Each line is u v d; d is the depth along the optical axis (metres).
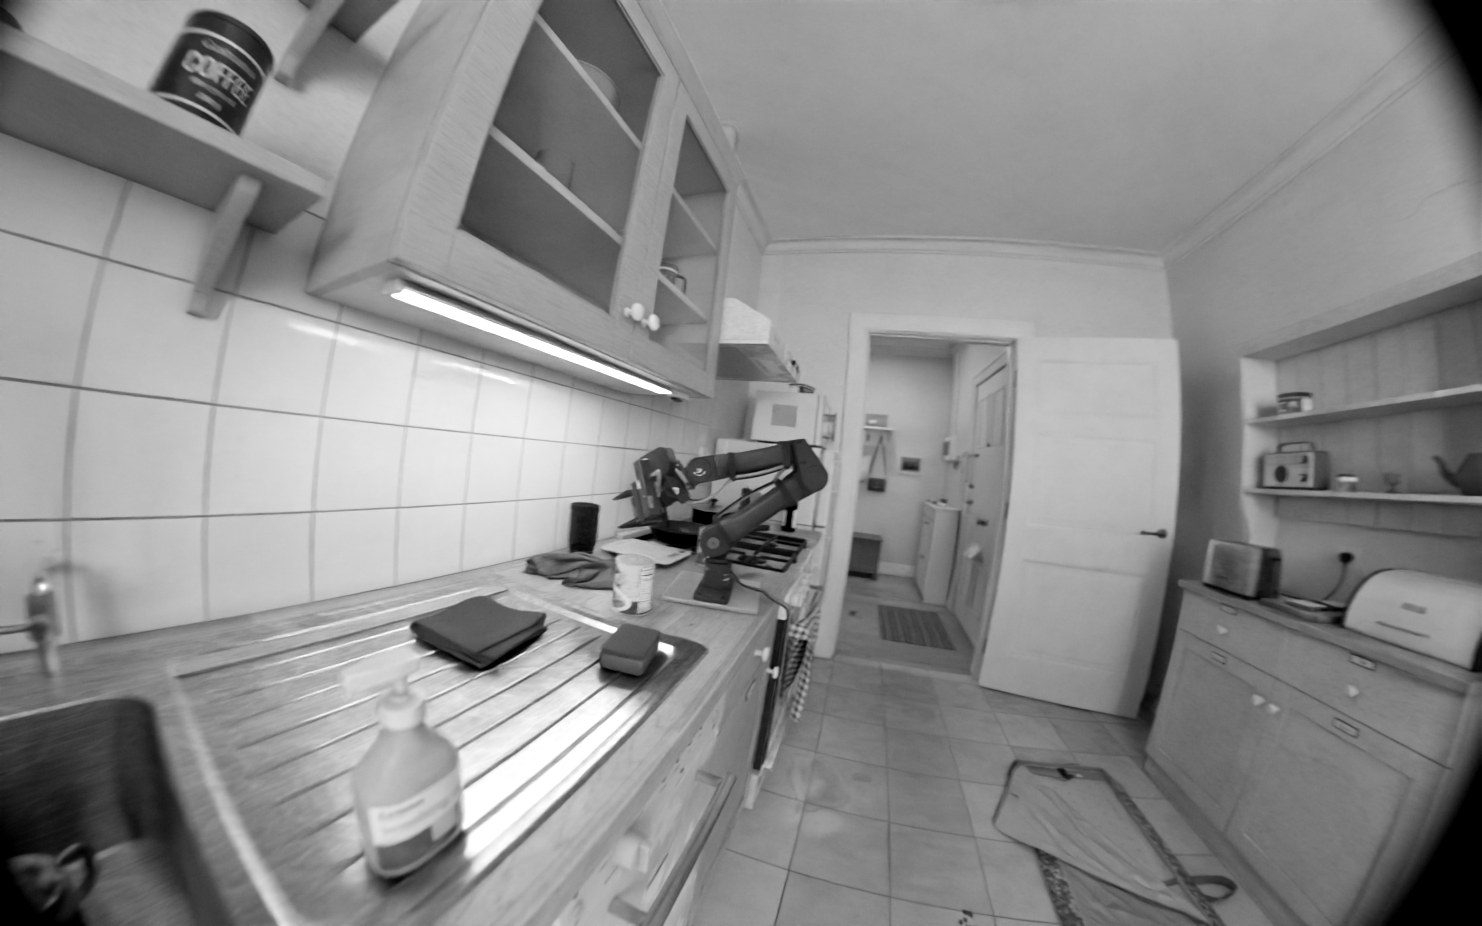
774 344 1.264
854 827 1.032
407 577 0.643
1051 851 0.804
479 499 0.803
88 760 0.147
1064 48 0.892
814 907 0.750
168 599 0.299
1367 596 0.491
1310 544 0.836
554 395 1.002
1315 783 0.439
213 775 0.175
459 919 0.155
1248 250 1.148
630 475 1.382
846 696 1.877
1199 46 0.679
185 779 0.157
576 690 0.454
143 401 0.280
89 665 0.189
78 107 0.128
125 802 0.161
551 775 0.300
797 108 1.465
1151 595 1.496
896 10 0.950
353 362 0.535
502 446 0.856
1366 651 0.418
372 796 0.170
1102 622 1.622
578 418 1.100
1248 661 0.770
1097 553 1.690
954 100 1.249
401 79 0.428
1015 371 2.082
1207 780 0.771
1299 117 0.682
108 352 0.241
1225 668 0.852
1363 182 0.581
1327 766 0.428
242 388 0.387
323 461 0.501
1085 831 0.843
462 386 0.743
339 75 0.416
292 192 0.308
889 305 2.394
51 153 0.154
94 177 0.196
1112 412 1.726
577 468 1.113
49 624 0.156
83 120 0.141
